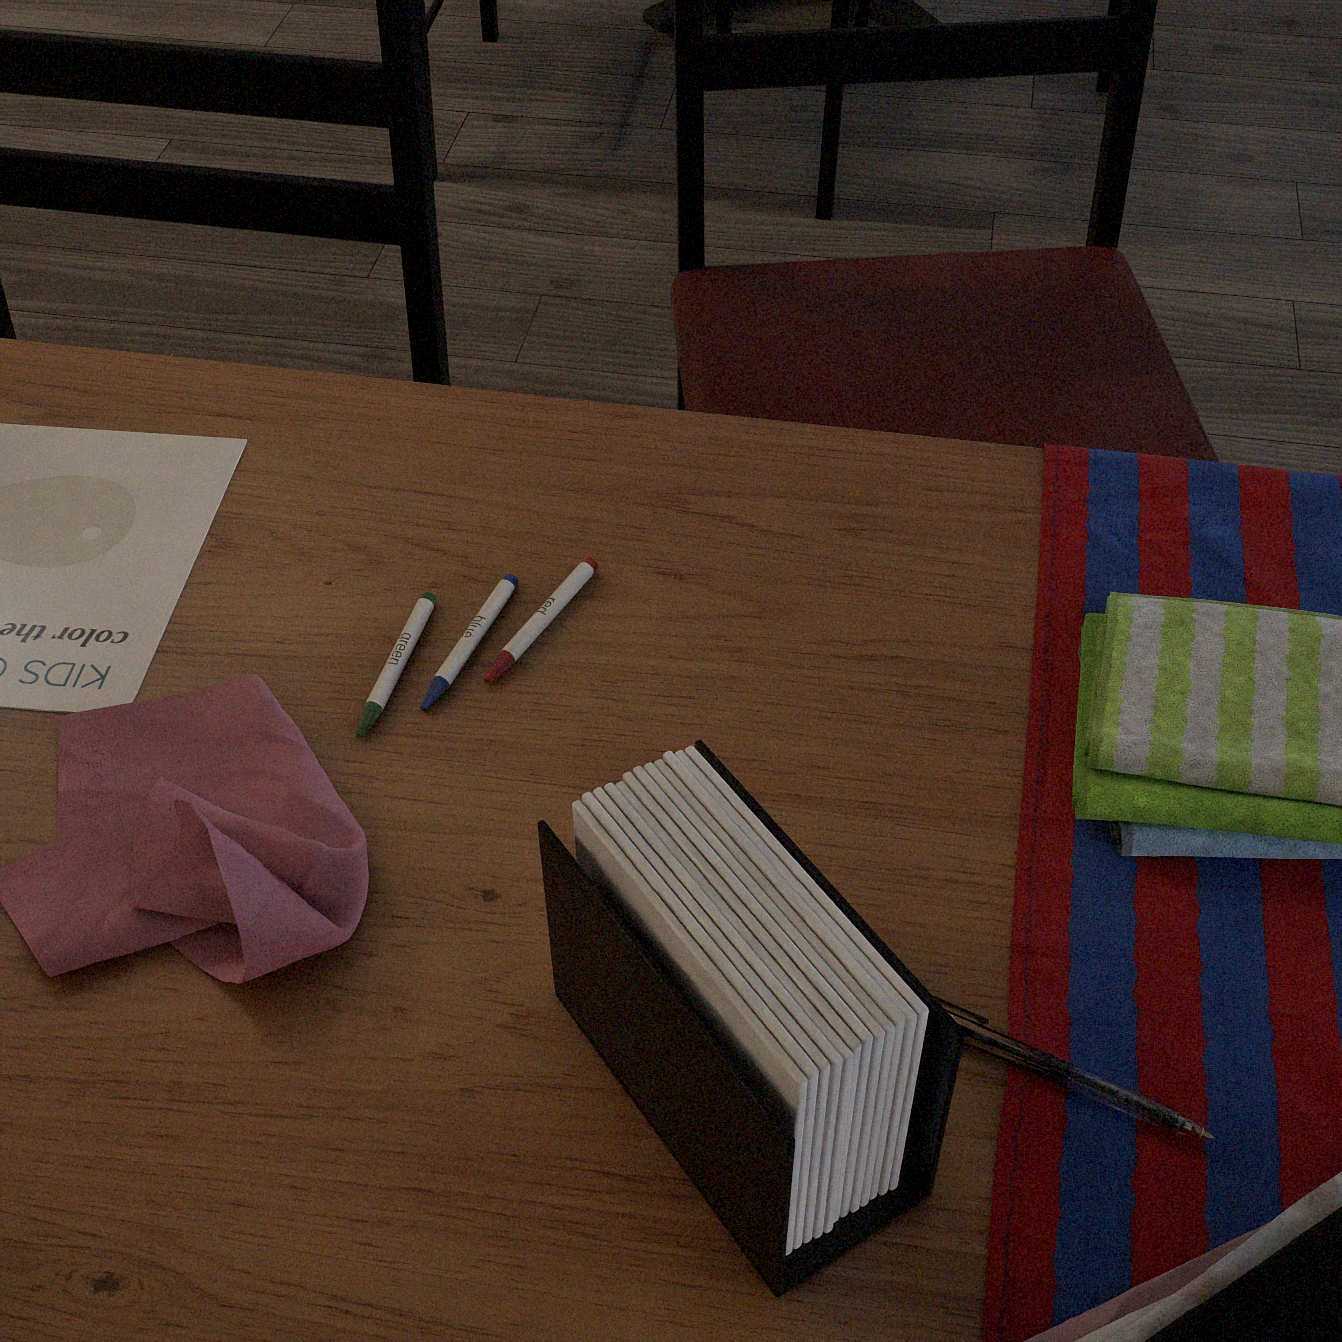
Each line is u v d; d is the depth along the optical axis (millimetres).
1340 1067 666
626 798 606
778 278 1522
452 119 2641
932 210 2453
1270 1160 640
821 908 573
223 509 897
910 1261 616
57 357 988
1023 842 742
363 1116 658
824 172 2393
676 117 1458
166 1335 601
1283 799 728
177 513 893
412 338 1333
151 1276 616
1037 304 1491
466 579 859
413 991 696
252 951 675
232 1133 654
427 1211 631
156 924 707
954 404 1399
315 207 1284
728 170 2532
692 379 1435
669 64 2751
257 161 2564
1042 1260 615
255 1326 603
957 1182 637
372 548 875
